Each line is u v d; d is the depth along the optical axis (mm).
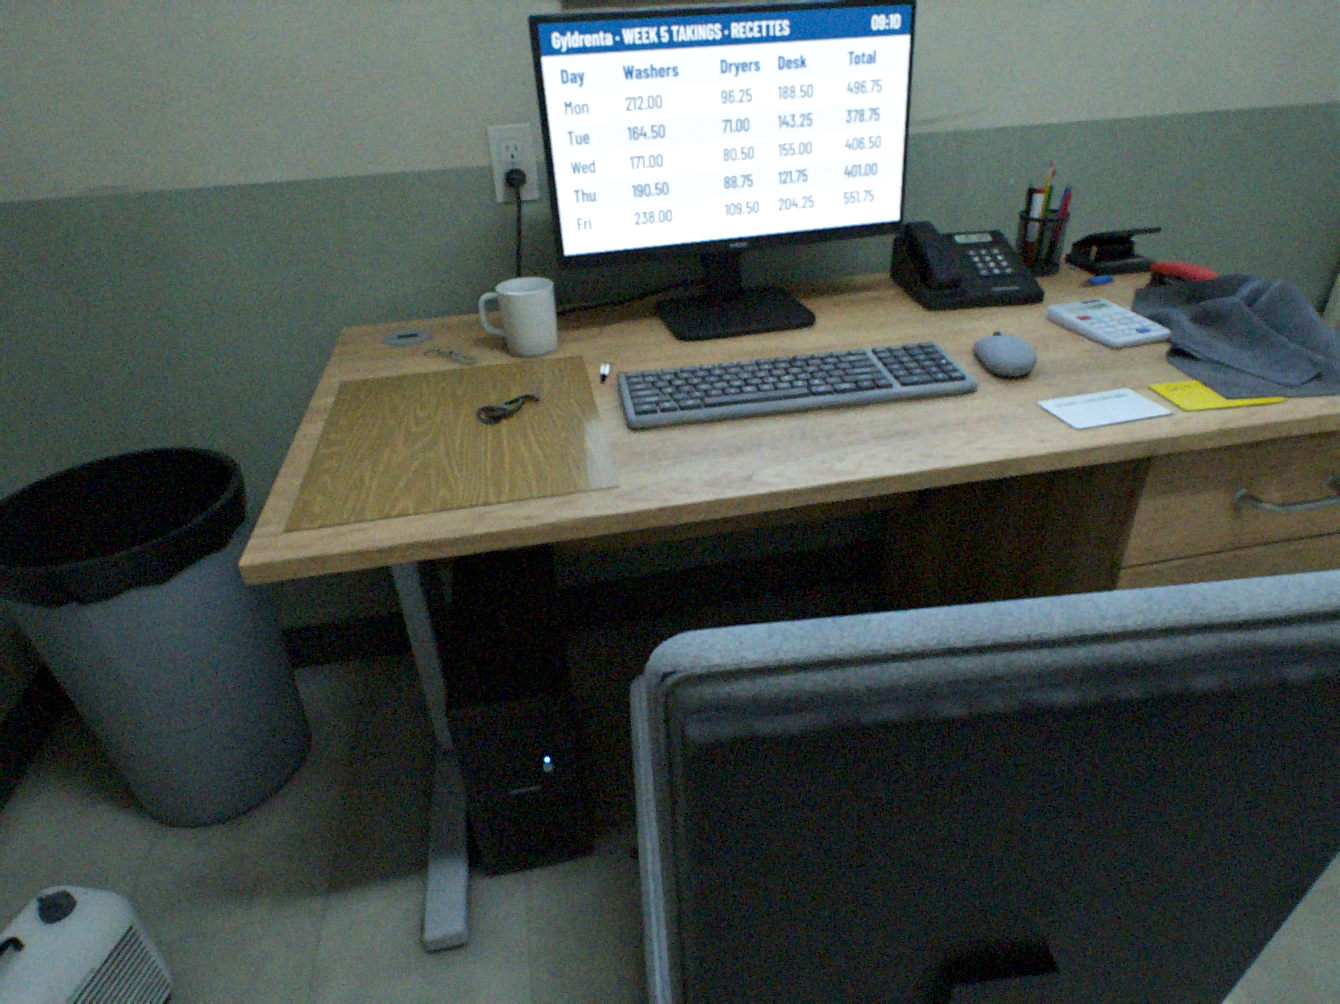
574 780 1231
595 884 1291
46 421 1406
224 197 1291
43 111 1192
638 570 1803
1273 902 533
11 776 1502
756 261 1510
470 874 1315
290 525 834
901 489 887
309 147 1280
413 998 1153
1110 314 1212
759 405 1005
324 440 998
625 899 1267
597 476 894
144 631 1188
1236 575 1091
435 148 1315
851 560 1903
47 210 1254
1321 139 1611
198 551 1196
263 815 1429
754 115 1170
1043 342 1179
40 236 1269
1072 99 1476
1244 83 1524
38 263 1286
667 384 1047
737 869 449
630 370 1153
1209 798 454
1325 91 1563
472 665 1198
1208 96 1523
